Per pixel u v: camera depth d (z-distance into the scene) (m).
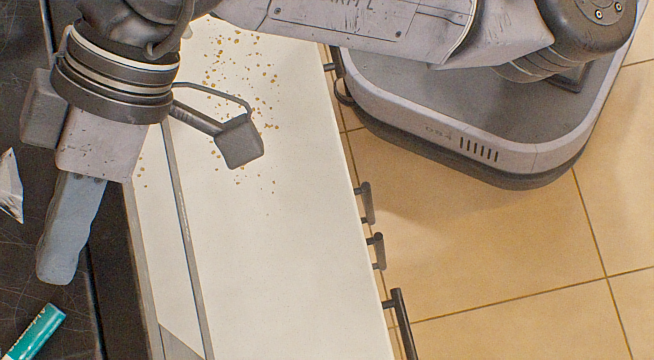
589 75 1.738
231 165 0.651
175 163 1.020
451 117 1.736
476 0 0.691
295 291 1.001
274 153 1.042
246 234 1.021
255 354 0.987
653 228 1.920
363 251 1.007
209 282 1.010
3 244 0.729
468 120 1.732
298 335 0.989
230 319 0.998
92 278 0.727
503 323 1.892
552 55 0.756
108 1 0.600
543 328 1.884
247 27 0.625
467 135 1.736
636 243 1.915
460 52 0.712
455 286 1.917
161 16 0.584
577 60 0.761
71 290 0.716
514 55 0.752
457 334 1.892
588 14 0.739
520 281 1.911
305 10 0.636
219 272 1.012
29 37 0.774
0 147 0.750
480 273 1.921
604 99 1.726
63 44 0.699
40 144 0.622
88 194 0.645
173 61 0.631
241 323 0.996
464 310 1.904
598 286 1.898
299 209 1.024
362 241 1.010
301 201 1.026
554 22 0.730
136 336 0.706
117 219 0.730
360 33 0.664
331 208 1.022
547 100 1.731
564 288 1.901
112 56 0.593
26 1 0.782
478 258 1.929
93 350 0.704
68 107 0.616
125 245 0.724
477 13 0.695
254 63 1.072
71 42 0.606
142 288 0.723
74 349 0.704
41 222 0.732
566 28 0.730
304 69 1.066
